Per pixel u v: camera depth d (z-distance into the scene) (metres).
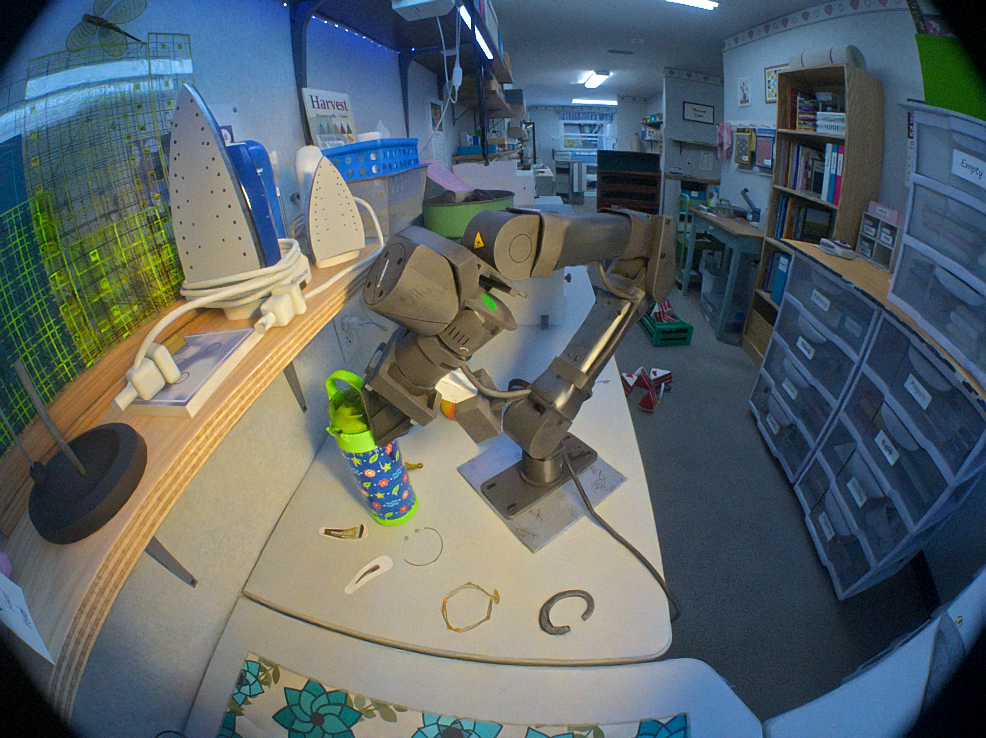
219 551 0.357
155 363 0.172
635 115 6.266
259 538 0.443
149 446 0.146
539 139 9.147
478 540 0.465
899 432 0.613
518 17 2.136
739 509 1.147
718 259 2.929
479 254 0.321
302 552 0.441
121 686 0.120
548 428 0.450
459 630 0.352
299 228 0.406
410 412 0.341
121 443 0.128
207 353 0.216
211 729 0.180
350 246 0.386
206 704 0.209
